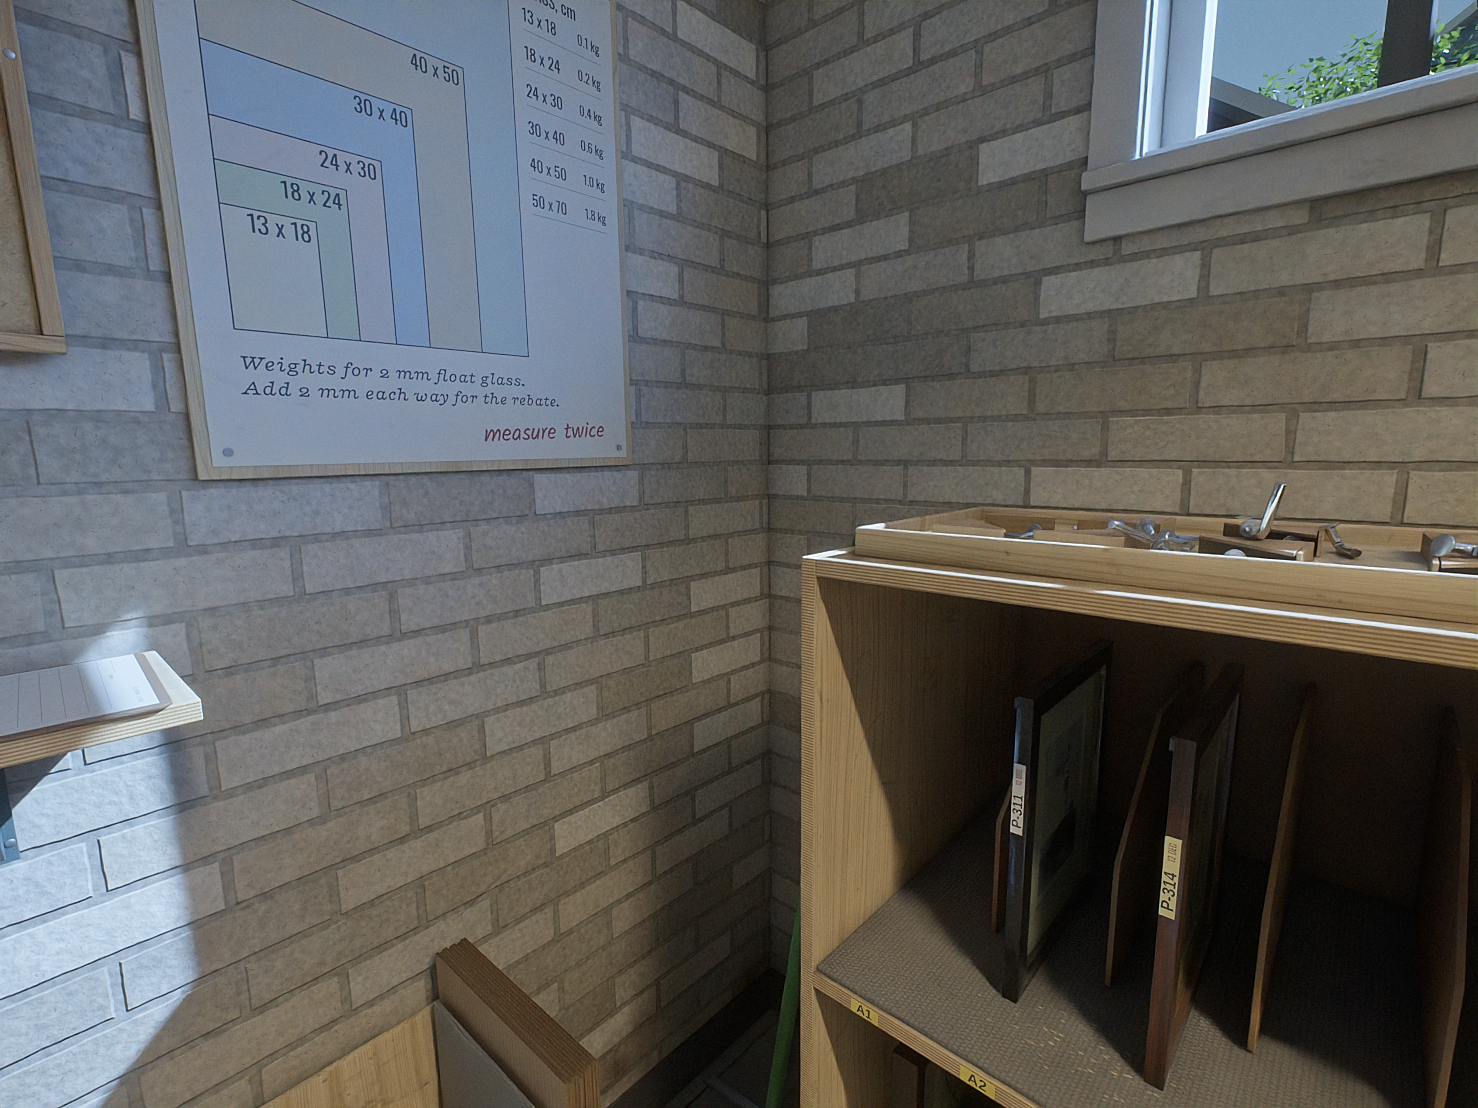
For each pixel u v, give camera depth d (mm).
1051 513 880
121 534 752
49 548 712
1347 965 781
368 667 953
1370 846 897
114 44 711
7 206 652
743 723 1556
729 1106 1479
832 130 1321
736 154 1370
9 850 700
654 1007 1434
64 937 750
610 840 1303
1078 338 1077
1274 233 905
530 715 1149
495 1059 906
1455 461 819
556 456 1127
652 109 1211
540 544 1132
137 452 755
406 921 1028
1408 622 436
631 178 1193
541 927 1207
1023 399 1145
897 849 916
